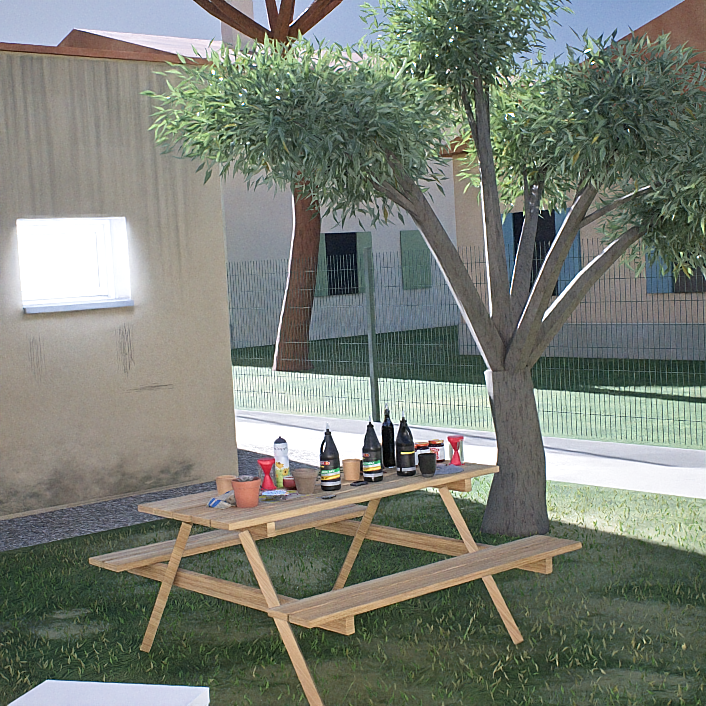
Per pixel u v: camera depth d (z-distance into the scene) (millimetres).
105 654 5680
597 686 4900
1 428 9038
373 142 6602
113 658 5580
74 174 9382
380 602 4653
